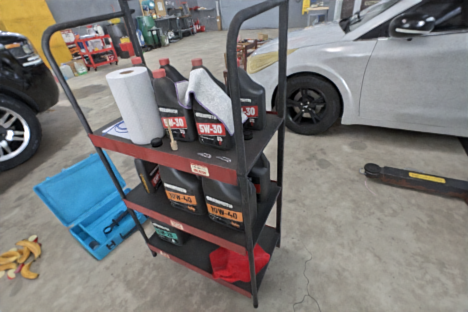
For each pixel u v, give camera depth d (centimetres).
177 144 76.6
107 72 553.7
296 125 234.2
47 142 272.3
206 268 113.8
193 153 71.3
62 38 568.6
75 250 144.7
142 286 122.6
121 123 94.0
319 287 114.9
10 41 212.0
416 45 159.1
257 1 937.8
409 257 123.5
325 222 146.7
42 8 525.3
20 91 224.6
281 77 77.8
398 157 194.4
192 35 1014.0
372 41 171.3
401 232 136.2
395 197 158.7
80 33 643.6
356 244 132.3
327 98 205.2
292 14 912.6
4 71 209.9
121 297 118.8
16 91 230.5
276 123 82.9
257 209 96.6
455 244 127.4
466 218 140.4
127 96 68.8
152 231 152.2
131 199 107.9
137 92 69.3
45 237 155.2
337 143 219.6
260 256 115.3
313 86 204.9
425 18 142.3
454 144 202.8
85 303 117.8
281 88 79.9
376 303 107.0
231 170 61.3
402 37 153.0
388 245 130.1
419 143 208.5
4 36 210.0
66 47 580.3
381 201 156.8
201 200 91.8
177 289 119.8
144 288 121.6
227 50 43.7
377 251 127.8
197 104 66.0
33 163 235.6
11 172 225.0
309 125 228.7
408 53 161.7
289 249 133.4
